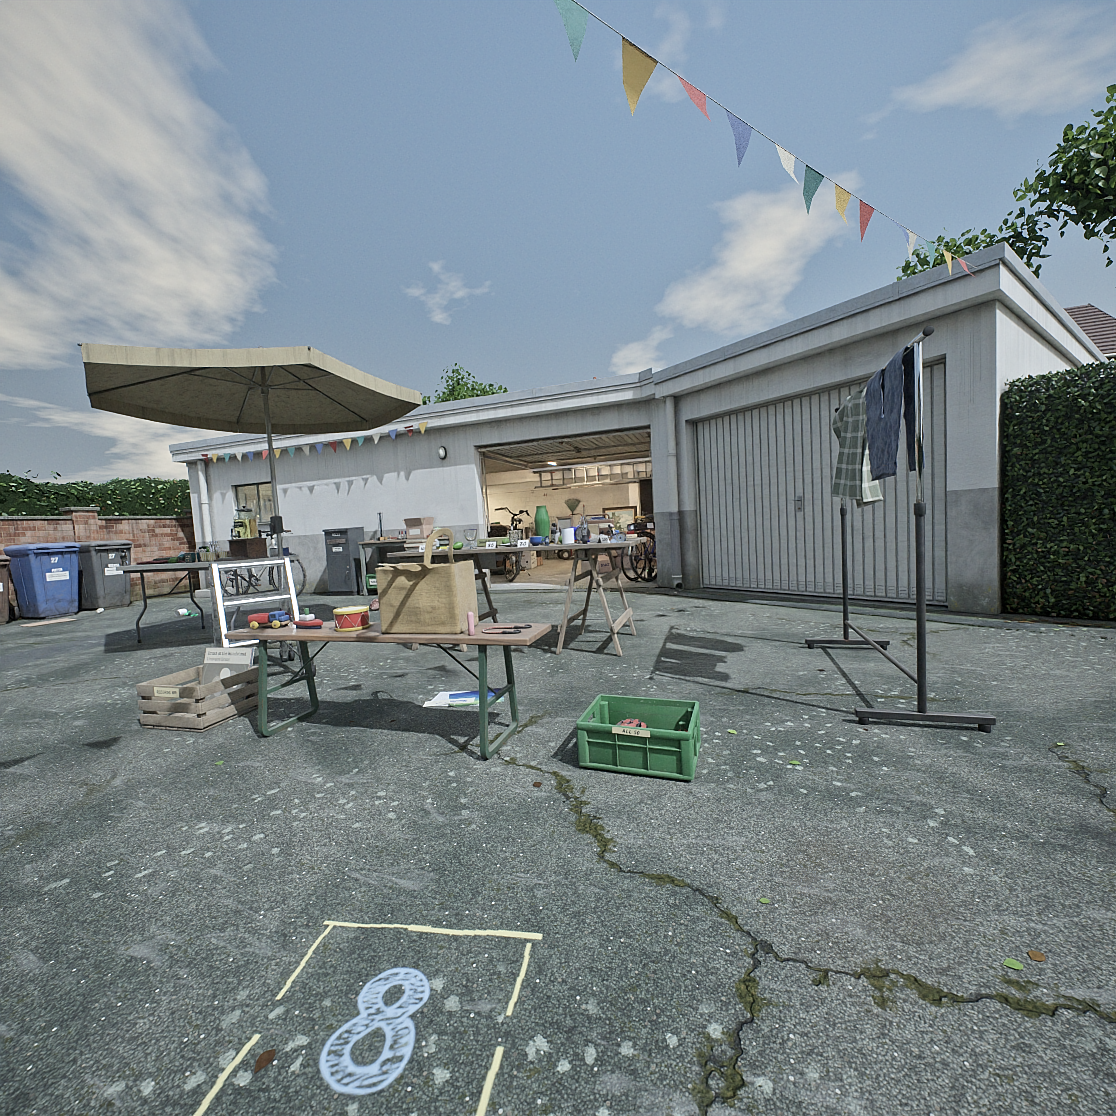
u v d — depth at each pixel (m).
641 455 10.700
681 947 1.007
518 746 1.975
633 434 6.758
